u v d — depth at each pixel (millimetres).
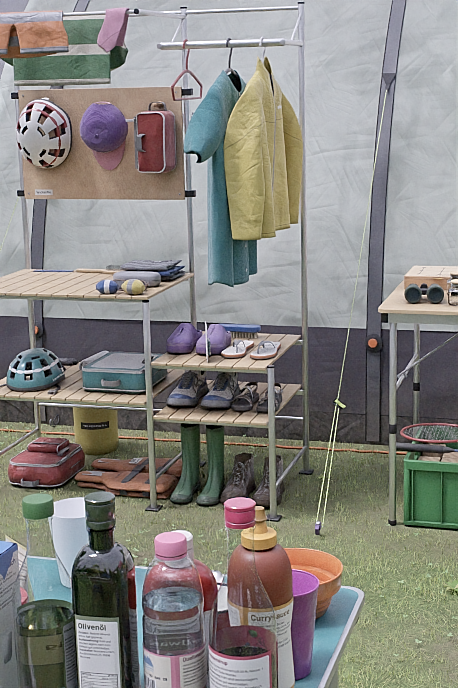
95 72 3917
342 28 4851
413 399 4254
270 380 3782
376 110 4642
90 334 4910
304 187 4108
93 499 1213
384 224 4544
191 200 4234
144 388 4016
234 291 4737
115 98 4219
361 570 3471
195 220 4789
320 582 1589
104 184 4299
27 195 4393
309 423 4701
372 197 4569
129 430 4911
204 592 1290
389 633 3063
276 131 3925
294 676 1306
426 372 4534
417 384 4232
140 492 4117
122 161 4261
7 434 4897
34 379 4082
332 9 4926
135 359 4143
